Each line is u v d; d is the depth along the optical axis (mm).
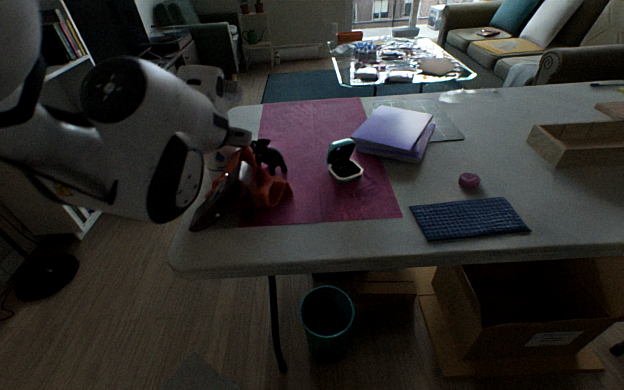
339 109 1063
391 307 1263
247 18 3707
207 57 3307
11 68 165
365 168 781
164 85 303
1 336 1269
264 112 1082
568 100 1010
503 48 2490
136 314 1309
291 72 3622
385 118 906
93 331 1261
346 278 1368
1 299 1411
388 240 592
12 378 1137
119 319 1296
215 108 417
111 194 310
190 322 1266
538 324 834
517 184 697
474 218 619
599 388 1000
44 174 293
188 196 363
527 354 1057
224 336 1211
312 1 3609
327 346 998
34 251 1634
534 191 675
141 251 1587
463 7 3041
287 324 1234
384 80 2086
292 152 862
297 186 740
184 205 361
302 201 696
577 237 570
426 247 573
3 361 1188
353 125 965
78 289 1427
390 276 1272
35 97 215
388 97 1119
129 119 280
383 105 1062
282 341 1182
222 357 1149
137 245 1622
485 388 1020
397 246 579
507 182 705
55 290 1418
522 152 795
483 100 1050
